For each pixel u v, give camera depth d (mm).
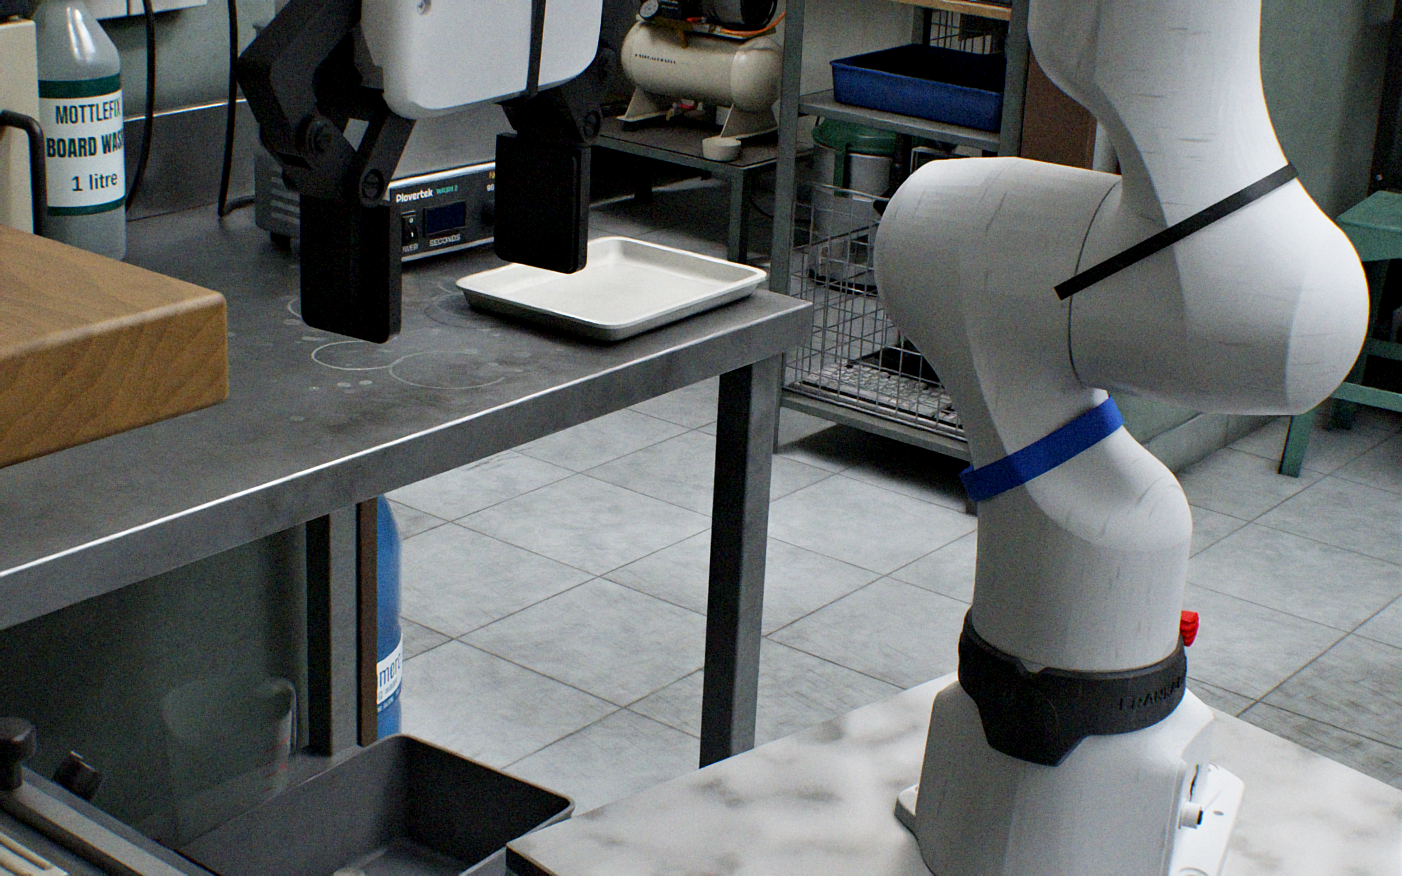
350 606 2260
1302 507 3756
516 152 710
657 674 3061
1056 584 1175
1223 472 3896
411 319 1747
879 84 3634
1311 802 1357
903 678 3083
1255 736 1435
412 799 2116
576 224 708
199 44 2023
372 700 2414
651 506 3631
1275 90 3837
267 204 1918
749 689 1946
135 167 1969
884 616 3272
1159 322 1106
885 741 1407
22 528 1329
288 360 1641
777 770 1366
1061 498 1165
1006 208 1151
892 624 3247
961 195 1166
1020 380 1161
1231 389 1108
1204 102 1085
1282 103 3873
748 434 1852
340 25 606
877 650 3163
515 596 3279
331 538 2215
